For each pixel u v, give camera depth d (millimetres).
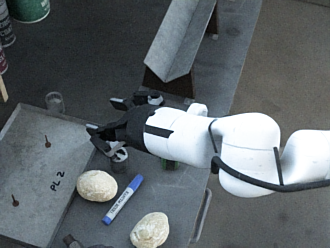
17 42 1399
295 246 1972
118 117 1254
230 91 1314
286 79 2489
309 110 2377
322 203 2087
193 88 1263
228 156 632
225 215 2042
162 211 1105
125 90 1307
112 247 1000
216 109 1278
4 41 1373
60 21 1453
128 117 835
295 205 2078
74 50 1386
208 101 1293
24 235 1062
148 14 1481
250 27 1460
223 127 638
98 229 1076
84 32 1429
